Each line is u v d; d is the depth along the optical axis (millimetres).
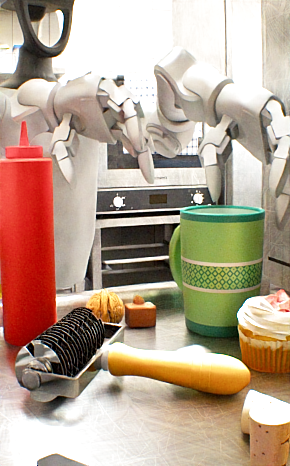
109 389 401
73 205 843
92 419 353
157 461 302
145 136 635
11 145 664
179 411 364
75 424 346
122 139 646
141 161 621
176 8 2778
